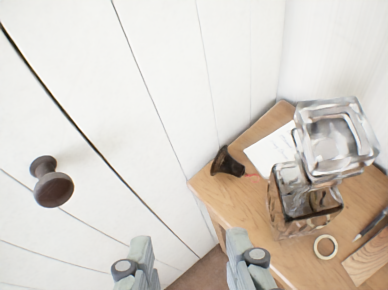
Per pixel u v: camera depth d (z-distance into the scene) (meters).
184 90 0.362
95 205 0.381
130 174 0.396
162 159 0.431
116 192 0.399
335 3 0.314
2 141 0.214
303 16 0.379
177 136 0.420
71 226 0.369
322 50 0.397
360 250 0.356
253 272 0.120
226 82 0.419
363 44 0.323
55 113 0.243
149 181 0.445
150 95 0.327
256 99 0.529
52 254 0.375
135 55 0.270
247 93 0.488
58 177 0.240
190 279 1.087
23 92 0.204
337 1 0.309
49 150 0.264
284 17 0.411
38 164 0.257
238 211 0.436
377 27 0.285
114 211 0.427
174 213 0.603
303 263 0.372
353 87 0.393
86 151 0.305
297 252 0.383
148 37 0.266
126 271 0.126
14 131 0.219
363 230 0.372
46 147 0.259
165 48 0.292
